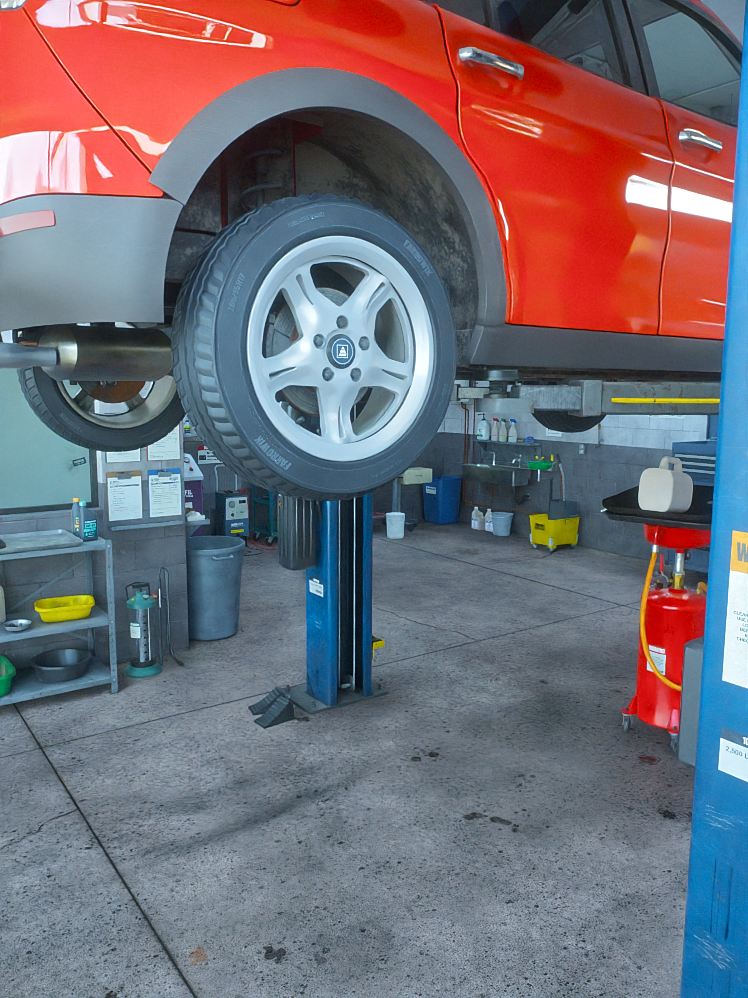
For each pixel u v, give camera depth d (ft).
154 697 15.264
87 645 16.638
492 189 5.909
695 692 5.483
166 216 4.591
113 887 9.464
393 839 10.518
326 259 5.316
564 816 11.112
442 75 5.550
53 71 4.464
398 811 11.215
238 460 5.194
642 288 7.285
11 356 5.530
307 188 6.082
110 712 14.547
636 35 7.365
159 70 4.534
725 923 5.166
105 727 13.907
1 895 9.298
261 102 4.738
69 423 9.171
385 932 8.718
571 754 13.001
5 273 4.846
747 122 4.655
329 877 9.692
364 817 11.053
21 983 7.931
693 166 7.352
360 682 15.589
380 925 8.831
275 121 5.954
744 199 4.705
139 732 13.716
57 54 4.453
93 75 4.445
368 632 15.064
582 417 14.437
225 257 4.865
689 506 12.868
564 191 6.421
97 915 8.963
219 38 4.652
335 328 5.392
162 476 17.135
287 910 9.074
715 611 5.062
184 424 28.935
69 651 16.020
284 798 11.549
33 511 16.006
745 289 4.741
